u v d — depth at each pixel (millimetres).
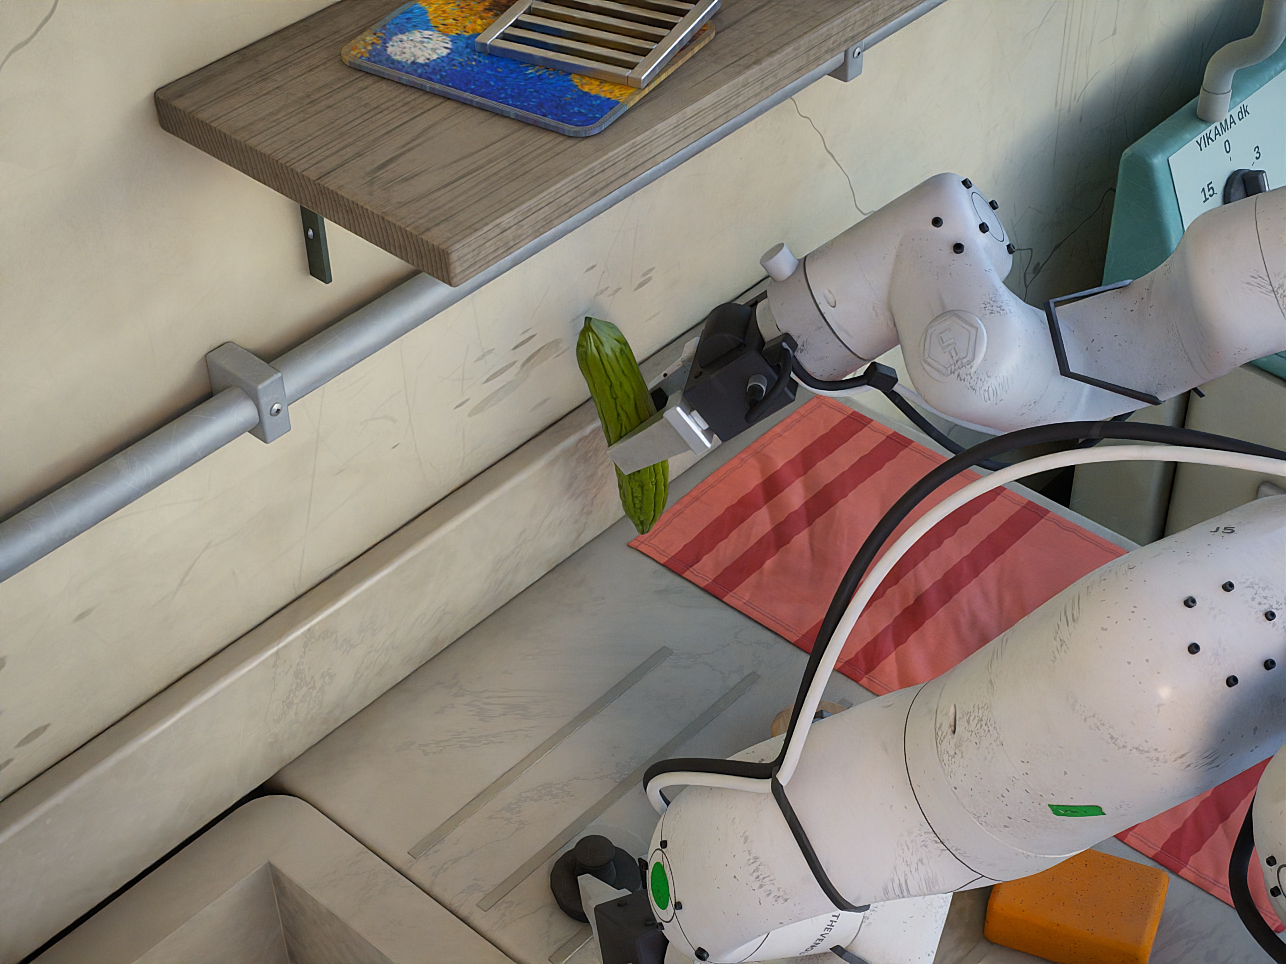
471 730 1318
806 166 1495
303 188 967
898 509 803
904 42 1522
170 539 1166
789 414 1552
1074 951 1158
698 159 1391
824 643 819
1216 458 757
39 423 1058
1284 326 1104
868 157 1553
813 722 857
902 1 1097
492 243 929
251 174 992
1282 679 703
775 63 1034
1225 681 692
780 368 1225
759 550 1438
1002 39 1628
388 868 1236
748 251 1485
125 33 993
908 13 1429
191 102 1009
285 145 977
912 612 1389
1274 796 615
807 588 1408
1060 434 780
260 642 1239
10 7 939
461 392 1307
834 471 1500
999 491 1480
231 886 1228
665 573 1424
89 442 1089
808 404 1559
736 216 1454
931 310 1183
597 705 1331
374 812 1269
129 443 1111
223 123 993
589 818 1261
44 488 1079
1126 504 1845
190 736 1213
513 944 1193
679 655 1365
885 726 828
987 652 777
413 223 925
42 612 1116
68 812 1162
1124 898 1163
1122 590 708
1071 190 1836
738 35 1048
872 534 808
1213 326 1118
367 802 1275
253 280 1128
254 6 1046
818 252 1251
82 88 988
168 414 1123
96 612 1147
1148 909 1157
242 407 1106
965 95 1622
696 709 1328
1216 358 1145
